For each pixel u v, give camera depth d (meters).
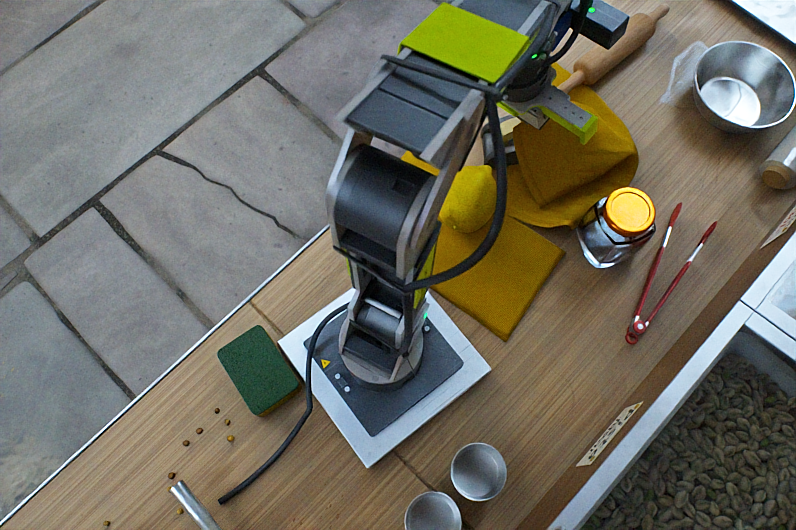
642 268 0.852
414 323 0.645
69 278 1.700
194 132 1.848
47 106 1.884
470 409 0.791
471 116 0.389
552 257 0.855
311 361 0.770
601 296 0.839
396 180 0.407
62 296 1.683
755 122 0.925
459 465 0.768
